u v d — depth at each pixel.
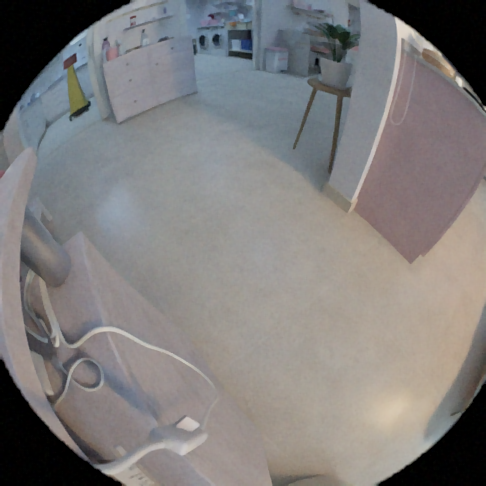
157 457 0.113
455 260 0.910
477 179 0.417
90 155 1.462
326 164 1.279
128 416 0.135
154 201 1.122
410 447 0.392
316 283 0.878
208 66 2.866
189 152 1.349
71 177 1.322
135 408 0.141
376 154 0.787
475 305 0.742
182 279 0.891
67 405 0.123
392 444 0.450
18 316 0.057
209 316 0.811
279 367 0.708
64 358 0.156
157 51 1.359
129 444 0.116
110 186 1.213
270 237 0.995
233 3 2.514
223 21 3.083
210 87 2.106
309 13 1.876
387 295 0.836
